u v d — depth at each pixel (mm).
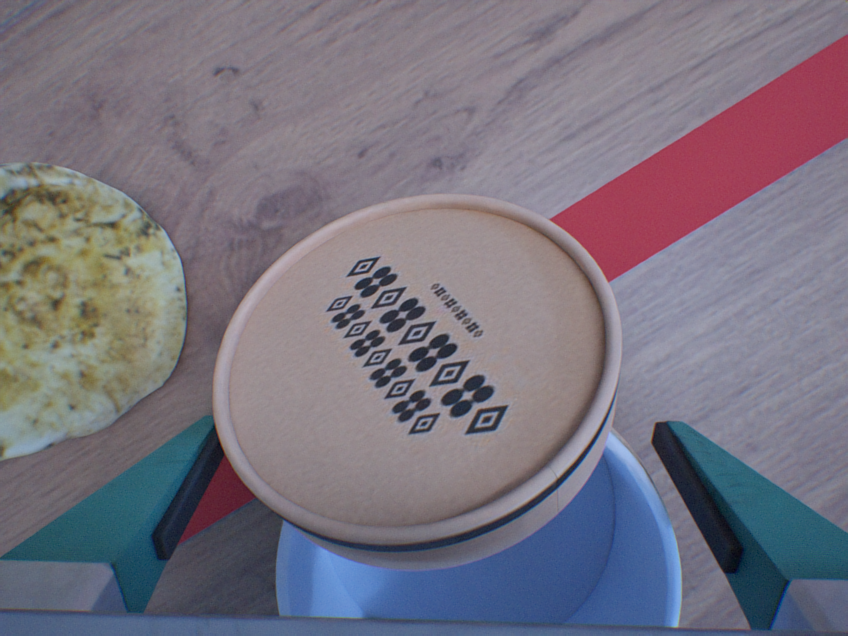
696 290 135
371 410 97
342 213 139
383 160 138
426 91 137
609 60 135
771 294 134
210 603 143
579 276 105
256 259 141
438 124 137
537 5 135
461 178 137
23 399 113
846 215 133
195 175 141
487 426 91
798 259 133
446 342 102
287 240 140
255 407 103
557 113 136
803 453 134
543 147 136
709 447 98
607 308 96
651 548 112
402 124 138
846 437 134
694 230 134
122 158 142
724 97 133
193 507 94
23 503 146
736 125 133
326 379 103
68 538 79
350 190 139
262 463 96
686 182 134
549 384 93
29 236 120
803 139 132
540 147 136
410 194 138
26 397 114
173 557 144
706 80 134
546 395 92
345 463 92
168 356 136
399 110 138
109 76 142
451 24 137
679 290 135
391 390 99
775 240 134
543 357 96
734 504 84
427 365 100
